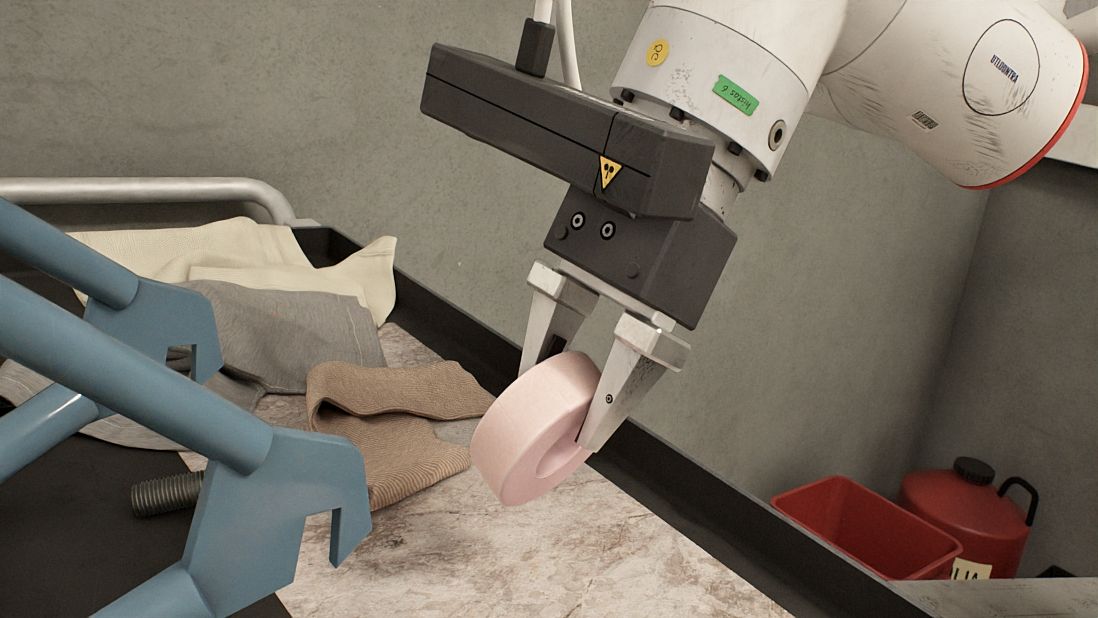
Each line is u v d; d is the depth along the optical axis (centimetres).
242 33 88.3
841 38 37.4
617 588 44.9
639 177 28.2
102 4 79.8
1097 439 192.4
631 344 36.2
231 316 59.0
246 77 89.8
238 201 93.2
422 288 74.8
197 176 89.7
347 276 79.7
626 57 37.7
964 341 213.0
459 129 34.2
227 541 25.1
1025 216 199.9
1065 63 39.4
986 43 37.7
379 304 76.8
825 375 182.8
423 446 53.5
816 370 179.9
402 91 101.5
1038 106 39.2
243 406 56.0
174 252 76.6
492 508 49.9
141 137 85.2
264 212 95.4
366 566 43.4
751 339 161.7
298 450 25.6
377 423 56.2
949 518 184.0
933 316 206.5
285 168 95.4
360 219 103.0
